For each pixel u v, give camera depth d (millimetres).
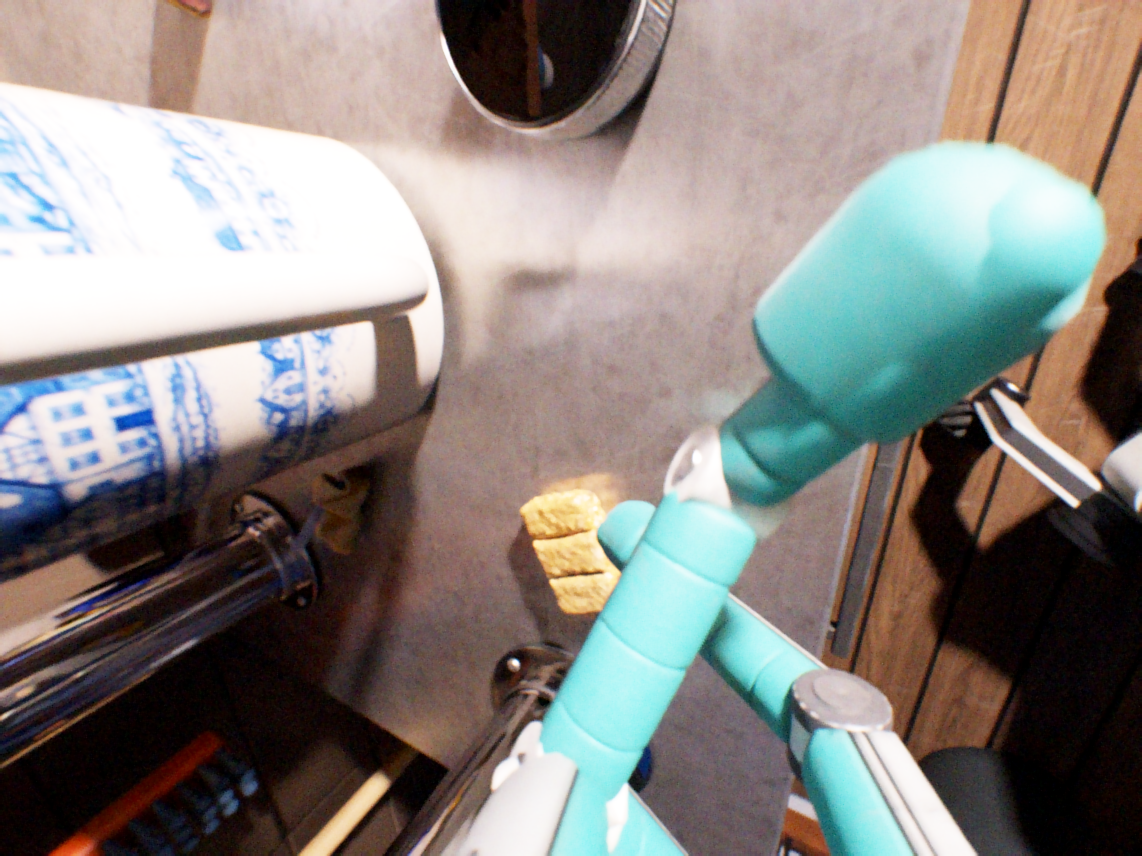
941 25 128
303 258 120
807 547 195
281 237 170
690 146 166
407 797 930
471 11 157
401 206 219
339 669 456
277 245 169
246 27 241
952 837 57
